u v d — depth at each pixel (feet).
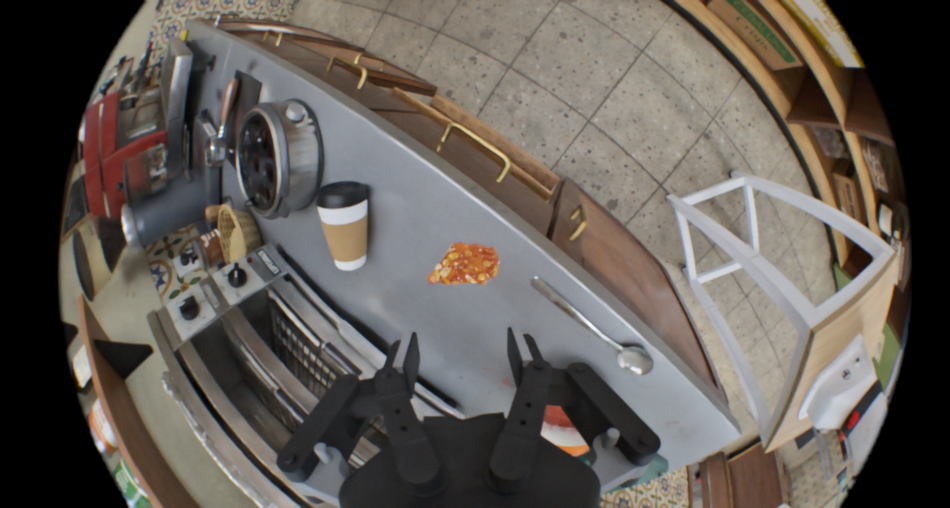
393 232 1.068
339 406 0.291
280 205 0.958
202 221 1.788
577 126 3.110
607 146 3.089
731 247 1.445
